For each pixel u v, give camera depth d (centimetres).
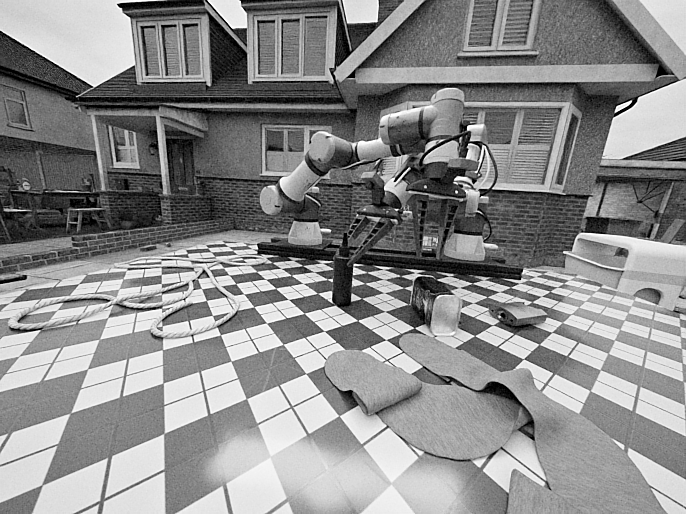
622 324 50.2
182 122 536.3
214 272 66.0
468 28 367.3
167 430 22.4
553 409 25.6
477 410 26.2
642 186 796.7
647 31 321.6
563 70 352.8
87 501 17.1
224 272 66.5
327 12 544.3
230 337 37.2
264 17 565.8
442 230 49.1
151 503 17.2
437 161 45.8
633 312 56.9
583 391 30.6
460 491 19.1
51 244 408.0
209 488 18.3
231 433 22.5
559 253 453.0
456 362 33.8
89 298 46.6
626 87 363.0
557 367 35.0
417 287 48.1
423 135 49.4
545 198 396.6
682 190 666.9
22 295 46.3
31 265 278.3
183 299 48.9
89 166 691.0
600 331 46.6
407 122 49.2
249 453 20.9
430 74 380.6
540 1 348.4
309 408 25.7
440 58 377.1
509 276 76.9
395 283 66.4
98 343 33.9
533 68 358.0
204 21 588.3
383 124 52.2
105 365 29.9
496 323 47.2
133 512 16.7
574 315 53.1
